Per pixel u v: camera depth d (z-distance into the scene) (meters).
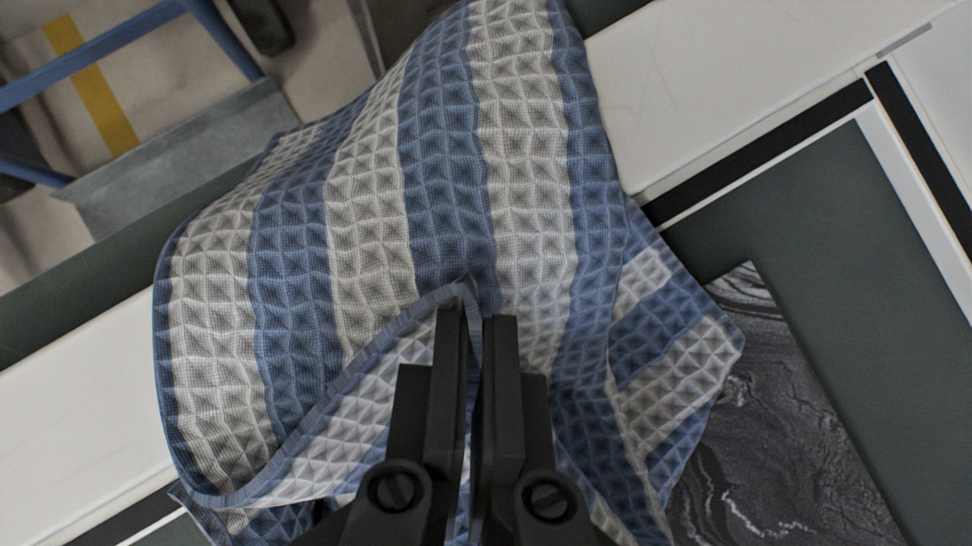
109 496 0.173
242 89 1.017
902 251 0.248
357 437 0.167
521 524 0.105
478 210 0.167
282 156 0.217
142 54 1.078
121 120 1.074
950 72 0.218
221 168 1.076
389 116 0.177
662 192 0.229
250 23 0.904
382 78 0.212
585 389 0.220
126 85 1.076
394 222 0.166
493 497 0.114
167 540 0.231
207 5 0.785
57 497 0.172
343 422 0.160
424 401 0.130
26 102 1.067
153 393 0.174
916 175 0.234
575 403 0.220
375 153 0.172
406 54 0.202
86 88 1.072
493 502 0.114
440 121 0.169
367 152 0.174
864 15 0.186
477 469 0.125
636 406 0.229
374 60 0.957
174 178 1.072
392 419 0.126
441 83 0.174
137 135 1.075
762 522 0.240
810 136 0.230
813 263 0.246
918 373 0.247
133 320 0.174
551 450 0.124
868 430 0.246
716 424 0.240
